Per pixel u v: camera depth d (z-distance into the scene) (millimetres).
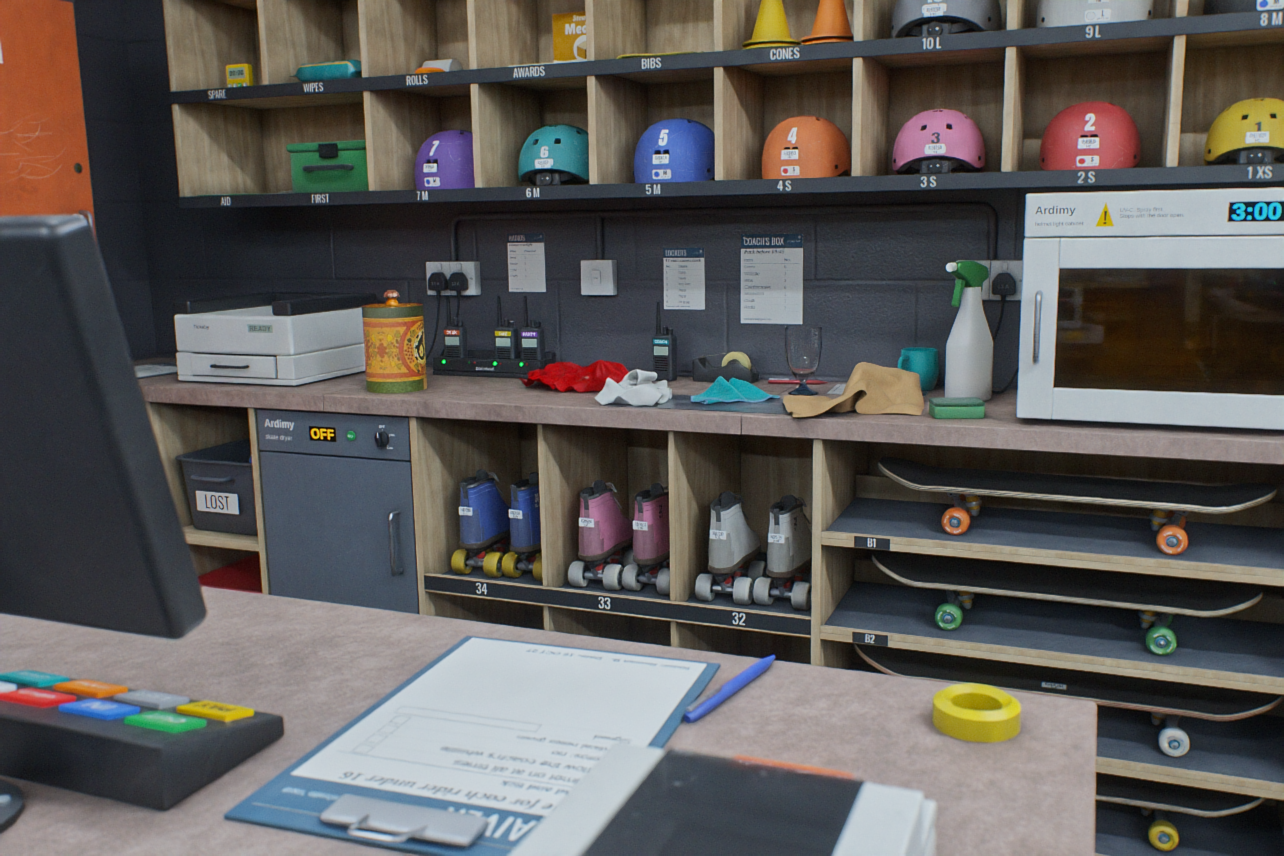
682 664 919
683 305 2786
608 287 2819
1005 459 2556
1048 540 2178
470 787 723
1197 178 2040
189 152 2900
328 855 656
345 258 3130
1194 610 2071
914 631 2255
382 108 2695
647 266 2807
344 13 2986
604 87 2484
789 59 2271
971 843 657
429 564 2623
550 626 2531
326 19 2931
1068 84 2378
